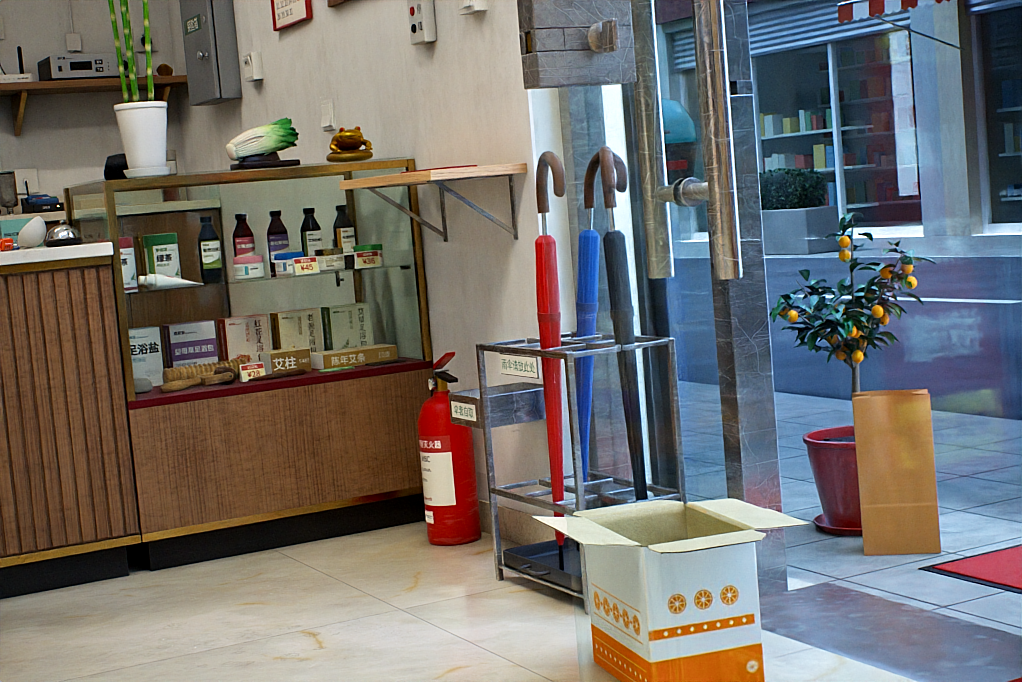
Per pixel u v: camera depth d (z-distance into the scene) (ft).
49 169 18.895
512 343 11.512
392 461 13.649
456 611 10.792
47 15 18.817
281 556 12.976
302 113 15.873
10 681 10.024
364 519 13.658
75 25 18.969
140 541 12.677
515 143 12.033
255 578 12.274
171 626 11.040
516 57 11.865
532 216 11.930
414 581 11.741
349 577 12.042
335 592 11.611
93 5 19.056
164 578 12.541
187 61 18.011
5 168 18.666
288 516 13.236
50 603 12.028
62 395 12.357
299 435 13.256
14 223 13.448
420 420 12.851
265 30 16.531
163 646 10.539
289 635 10.544
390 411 13.622
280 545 13.321
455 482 12.782
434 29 12.972
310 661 9.898
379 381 13.565
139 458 12.651
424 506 13.912
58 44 18.887
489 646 9.891
